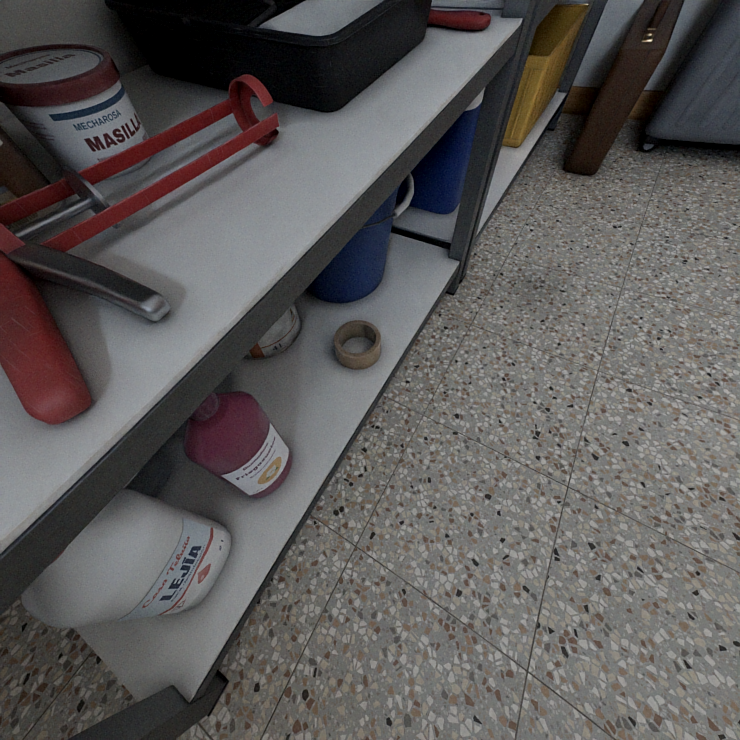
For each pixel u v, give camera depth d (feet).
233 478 1.531
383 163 1.085
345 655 1.822
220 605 1.648
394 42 1.432
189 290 0.819
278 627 1.903
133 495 1.221
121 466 0.655
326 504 2.227
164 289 0.826
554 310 2.992
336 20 1.414
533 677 1.743
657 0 3.806
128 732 1.189
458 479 2.258
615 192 3.841
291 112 1.336
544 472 2.252
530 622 1.850
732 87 3.547
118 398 0.663
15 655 1.953
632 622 1.838
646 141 4.095
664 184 3.842
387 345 2.421
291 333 2.425
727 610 1.858
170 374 0.686
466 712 1.693
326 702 1.738
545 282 3.183
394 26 1.384
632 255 3.292
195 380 0.728
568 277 3.197
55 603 1.018
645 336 2.783
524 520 2.106
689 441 2.315
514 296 3.114
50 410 0.594
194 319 0.765
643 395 2.507
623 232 3.477
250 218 0.969
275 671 1.811
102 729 1.142
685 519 2.074
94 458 0.607
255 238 0.916
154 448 0.707
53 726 1.794
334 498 2.243
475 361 2.756
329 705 1.732
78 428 0.633
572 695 1.709
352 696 1.742
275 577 2.027
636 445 2.316
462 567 1.993
